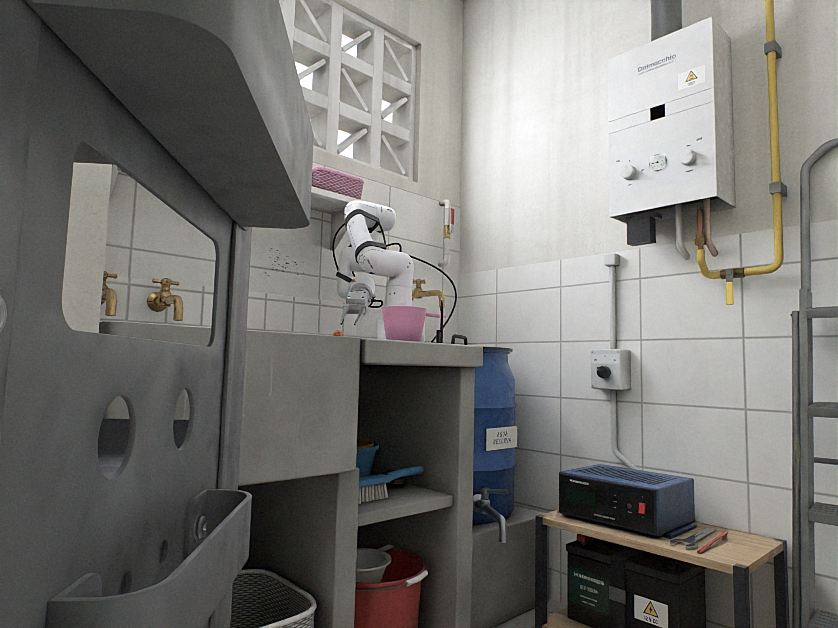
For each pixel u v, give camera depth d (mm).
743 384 1561
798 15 1542
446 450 1555
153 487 276
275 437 1117
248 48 203
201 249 1652
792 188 1518
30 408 175
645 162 1674
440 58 2414
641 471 1682
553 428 1999
